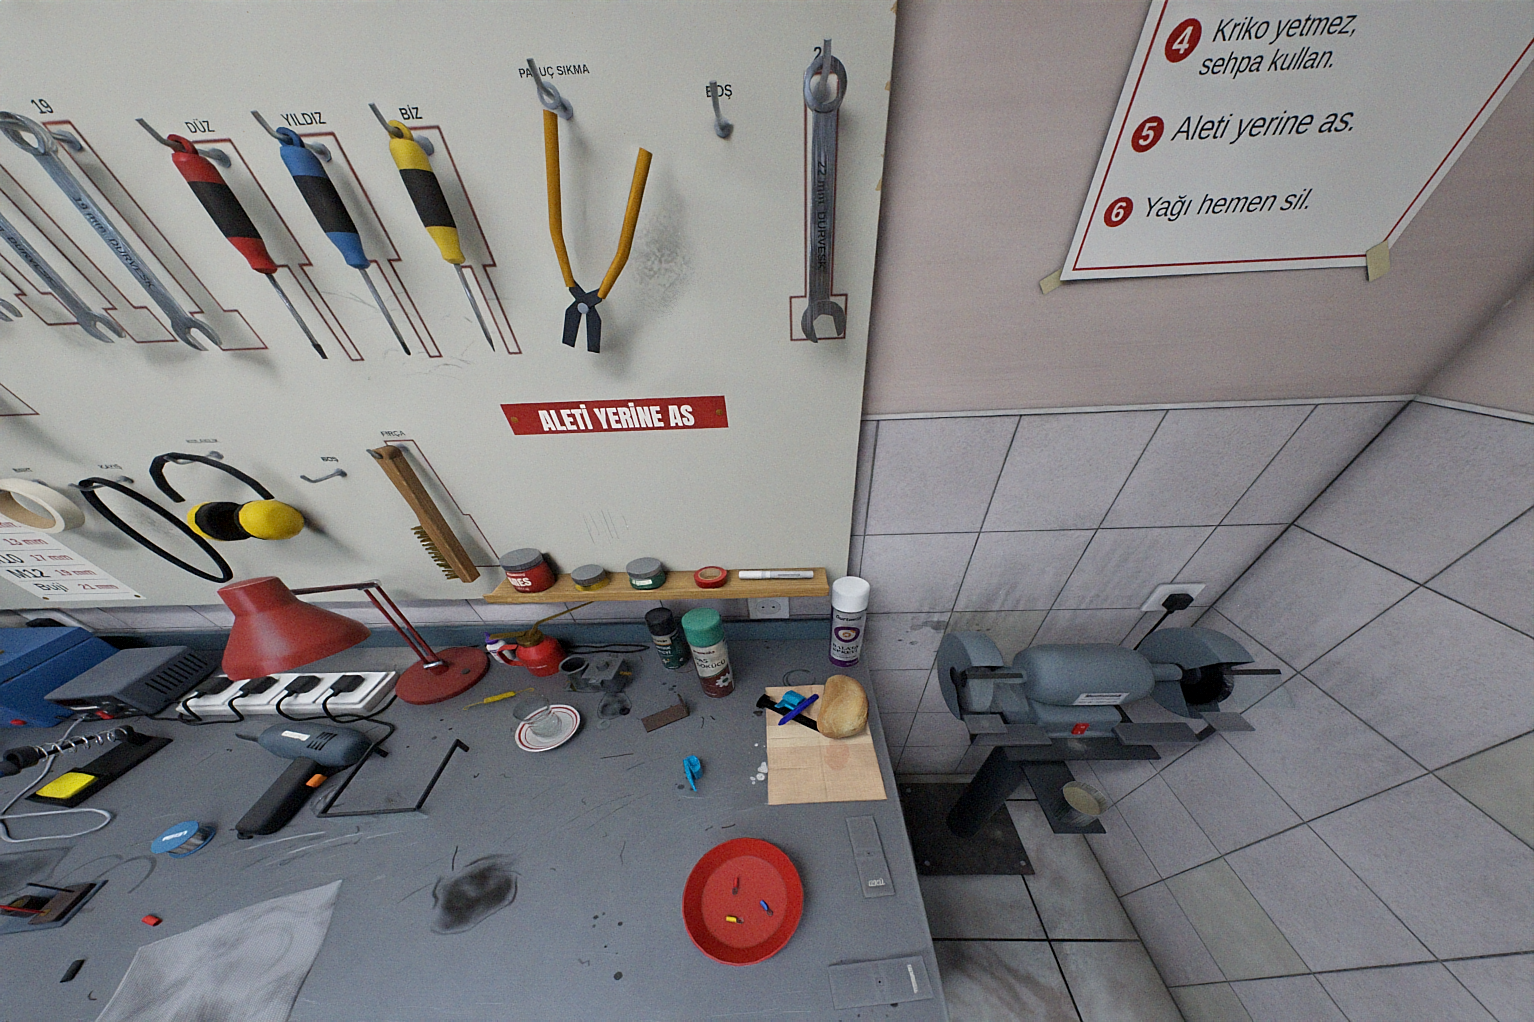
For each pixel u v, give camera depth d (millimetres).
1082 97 416
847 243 471
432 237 436
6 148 425
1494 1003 558
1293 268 506
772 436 627
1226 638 727
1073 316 544
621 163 429
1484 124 426
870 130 412
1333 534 706
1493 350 541
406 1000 507
